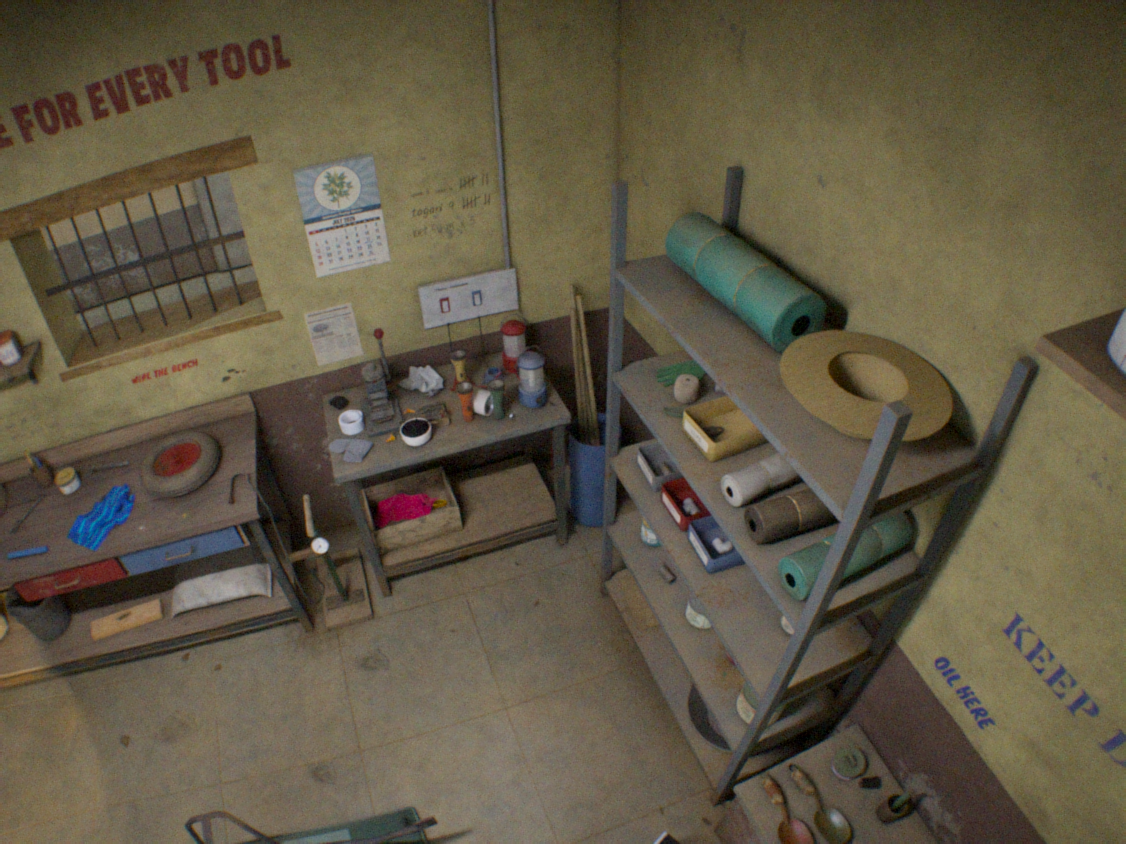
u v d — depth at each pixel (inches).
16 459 92.85
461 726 97.94
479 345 115.94
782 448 51.40
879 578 58.17
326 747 94.58
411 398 108.48
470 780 91.00
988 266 44.28
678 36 75.39
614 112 97.36
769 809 67.65
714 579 77.15
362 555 124.91
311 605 115.82
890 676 67.44
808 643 55.55
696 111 77.41
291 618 113.53
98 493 91.44
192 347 95.82
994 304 44.73
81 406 93.28
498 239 104.52
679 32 74.86
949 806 59.33
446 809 87.39
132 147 74.26
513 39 85.02
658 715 98.46
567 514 132.01
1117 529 37.43
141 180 77.41
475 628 112.07
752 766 86.40
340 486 124.08
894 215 52.49
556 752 94.36
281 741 94.94
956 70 40.77
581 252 111.49
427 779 91.04
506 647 109.04
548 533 128.29
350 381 110.82
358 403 107.94
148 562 88.30
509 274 107.93
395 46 80.13
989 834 53.52
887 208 53.03
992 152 40.48
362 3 74.78
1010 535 47.88
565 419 104.14
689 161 82.70
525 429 102.43
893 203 52.15
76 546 82.90
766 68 62.18
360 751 94.37
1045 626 45.13
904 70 45.59
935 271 49.84
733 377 58.08
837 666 66.96
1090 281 35.82
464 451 102.55
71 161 71.47
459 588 118.71
